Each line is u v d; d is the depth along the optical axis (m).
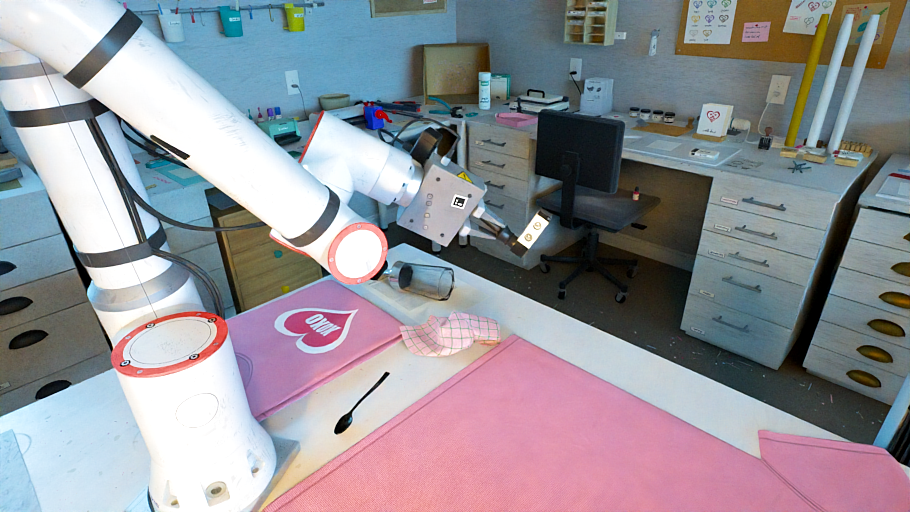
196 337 0.577
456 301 1.055
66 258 1.651
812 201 1.711
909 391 0.755
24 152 1.962
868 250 1.696
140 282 0.621
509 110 2.829
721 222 1.943
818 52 1.944
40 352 1.681
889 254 1.660
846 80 2.036
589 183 2.179
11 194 1.506
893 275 1.672
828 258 2.024
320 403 0.805
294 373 0.847
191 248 1.929
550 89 2.983
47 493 0.669
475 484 0.663
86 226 0.573
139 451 0.728
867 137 2.052
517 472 0.678
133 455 0.722
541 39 2.911
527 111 2.748
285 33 2.534
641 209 2.357
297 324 0.972
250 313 0.999
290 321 0.980
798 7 2.050
